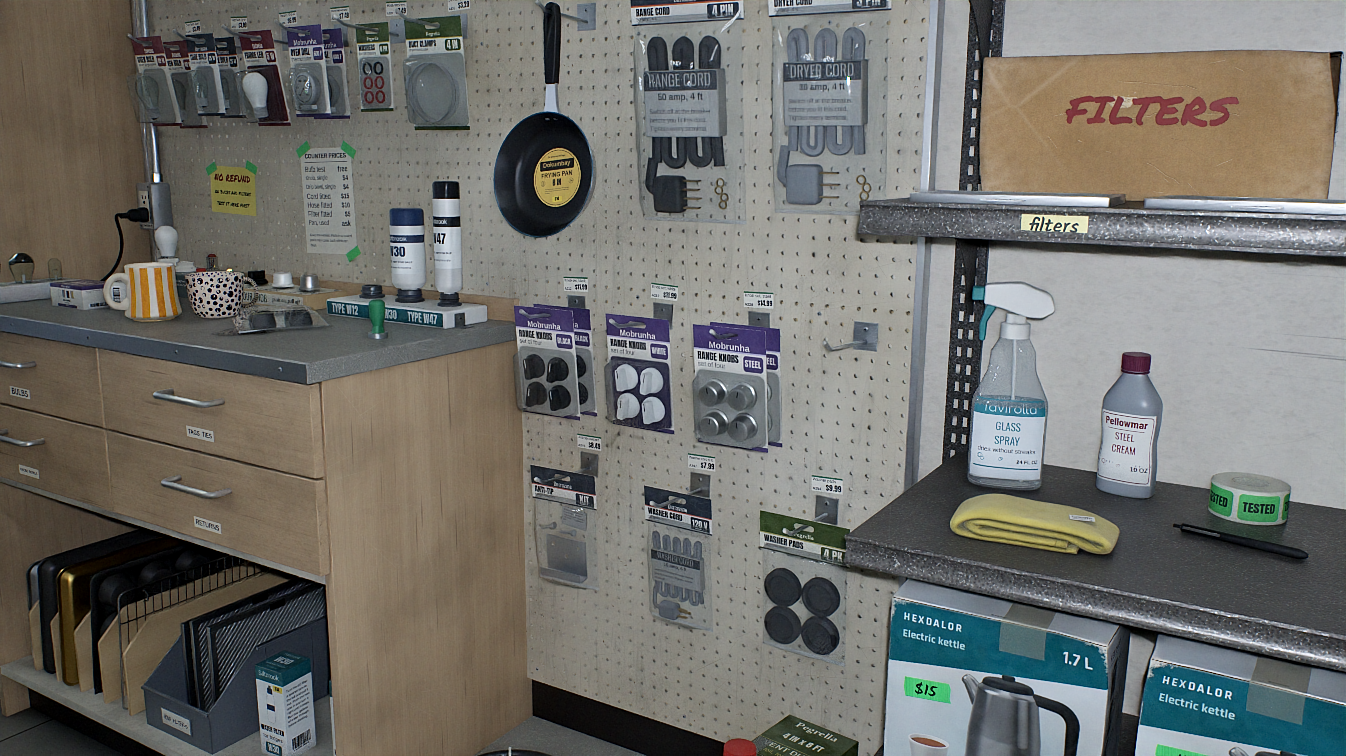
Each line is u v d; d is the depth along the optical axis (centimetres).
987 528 118.9
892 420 159.6
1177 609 102.9
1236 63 110.8
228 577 233.6
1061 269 145.7
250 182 227.3
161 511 181.5
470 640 192.6
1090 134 119.2
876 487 162.7
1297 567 111.6
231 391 165.7
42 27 226.6
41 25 226.4
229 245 234.5
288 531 164.0
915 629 122.5
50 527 233.5
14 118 224.0
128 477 185.1
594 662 198.6
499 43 186.5
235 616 201.3
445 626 186.4
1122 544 118.0
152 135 239.3
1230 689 105.1
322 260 219.5
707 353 163.4
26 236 228.8
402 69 199.3
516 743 198.9
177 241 229.8
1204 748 107.5
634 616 191.7
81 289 201.6
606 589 194.1
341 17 205.3
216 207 234.7
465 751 194.9
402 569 175.8
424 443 176.9
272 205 224.9
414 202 203.3
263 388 161.4
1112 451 134.7
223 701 195.7
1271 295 133.0
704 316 173.7
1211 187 114.2
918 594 123.9
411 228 191.4
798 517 170.7
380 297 200.5
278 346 166.4
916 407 157.0
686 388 177.9
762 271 166.9
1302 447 133.9
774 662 177.7
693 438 178.8
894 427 159.6
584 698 201.2
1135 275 140.9
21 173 226.5
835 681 172.1
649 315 179.3
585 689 201.4
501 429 193.3
